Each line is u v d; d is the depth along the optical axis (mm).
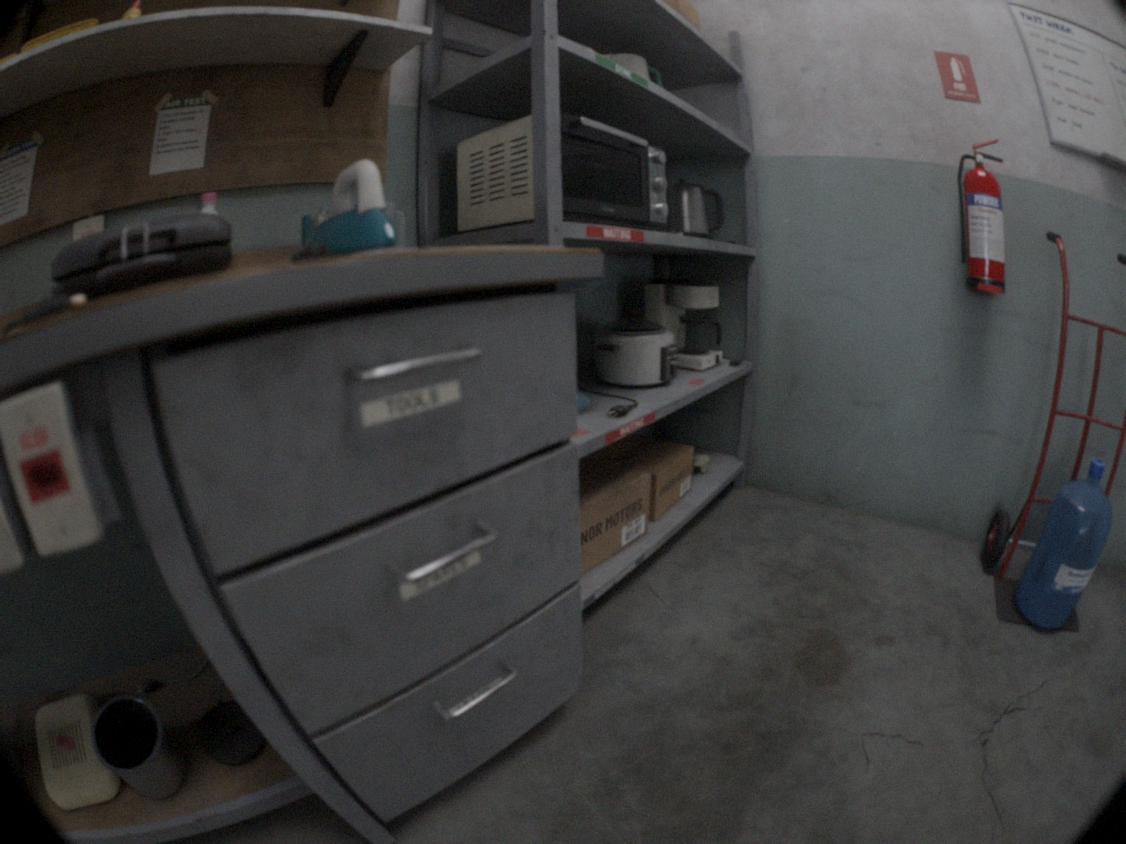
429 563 464
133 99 389
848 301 1367
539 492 583
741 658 916
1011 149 762
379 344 388
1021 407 964
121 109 376
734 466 1705
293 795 403
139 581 568
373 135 851
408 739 458
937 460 1230
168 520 252
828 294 1412
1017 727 386
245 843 316
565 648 694
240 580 303
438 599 479
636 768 652
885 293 1266
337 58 673
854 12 956
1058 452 856
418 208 993
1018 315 922
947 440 1194
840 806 451
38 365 137
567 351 581
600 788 610
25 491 120
